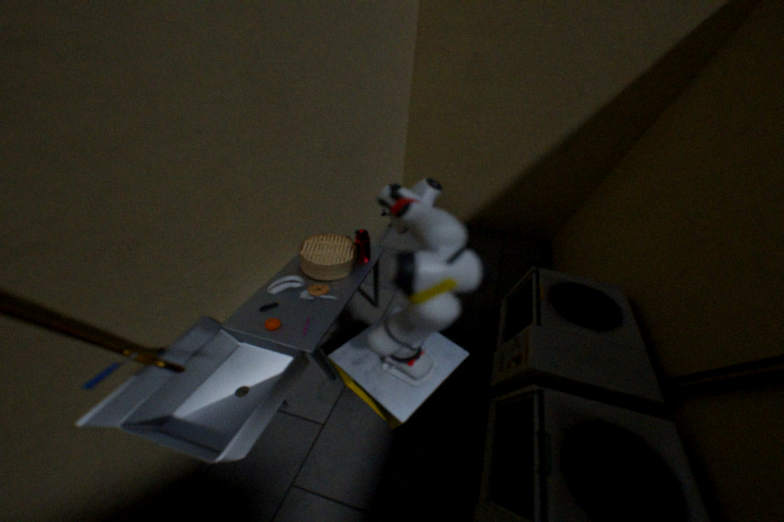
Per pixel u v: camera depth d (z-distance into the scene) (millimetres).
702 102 1463
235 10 689
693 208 1255
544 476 786
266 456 1320
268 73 847
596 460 875
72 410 673
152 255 718
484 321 2045
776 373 726
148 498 1033
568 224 2637
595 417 906
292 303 1157
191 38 622
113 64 519
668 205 1419
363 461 1333
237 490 1218
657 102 1759
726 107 1291
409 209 646
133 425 823
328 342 1816
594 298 1420
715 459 822
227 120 777
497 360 1430
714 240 1094
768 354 794
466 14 1656
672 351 1089
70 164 514
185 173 720
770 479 696
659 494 756
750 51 1278
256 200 996
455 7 1643
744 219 1009
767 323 824
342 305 1168
